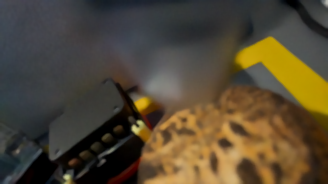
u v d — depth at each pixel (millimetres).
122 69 222
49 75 212
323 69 150
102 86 175
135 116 152
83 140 143
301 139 84
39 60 200
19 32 181
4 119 236
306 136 86
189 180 88
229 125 95
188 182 89
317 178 78
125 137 148
